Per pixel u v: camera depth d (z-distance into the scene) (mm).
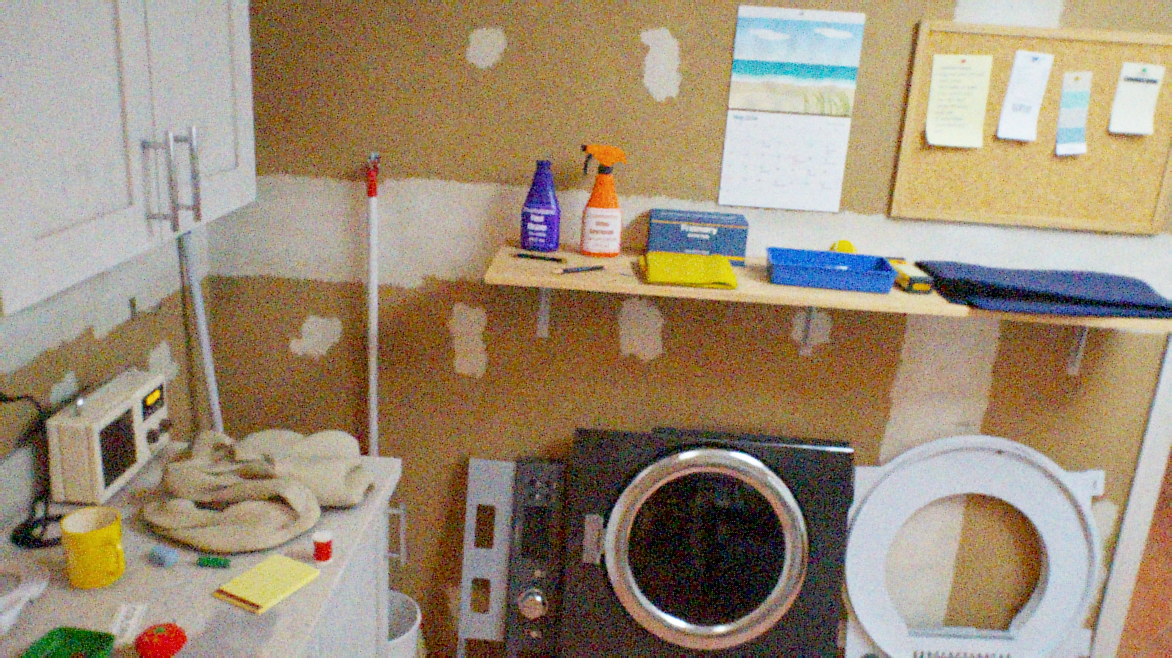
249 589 1438
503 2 2154
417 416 2459
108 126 1254
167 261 2145
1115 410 2373
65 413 1647
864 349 2355
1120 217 2224
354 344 2409
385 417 2463
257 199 2311
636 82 2192
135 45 1293
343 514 1685
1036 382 2360
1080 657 2581
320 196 2302
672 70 2181
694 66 2177
